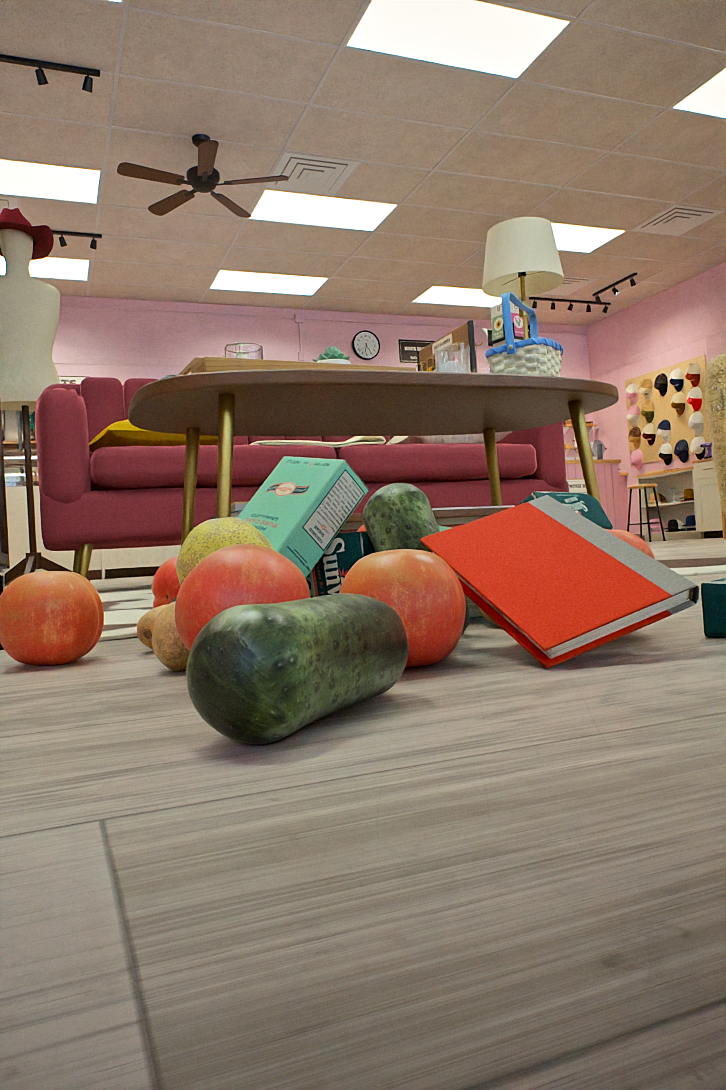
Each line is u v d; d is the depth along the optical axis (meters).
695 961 0.138
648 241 8.027
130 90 4.950
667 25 4.637
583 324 10.980
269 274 8.300
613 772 0.252
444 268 8.445
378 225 7.219
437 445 2.819
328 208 6.805
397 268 8.359
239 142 5.645
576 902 0.163
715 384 2.338
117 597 1.833
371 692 0.376
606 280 9.163
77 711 0.419
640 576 0.506
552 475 2.990
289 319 9.467
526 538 0.567
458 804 0.230
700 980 0.132
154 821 0.232
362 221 7.114
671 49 4.869
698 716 0.322
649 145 6.051
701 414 9.175
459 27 4.538
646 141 5.987
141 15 4.282
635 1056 0.114
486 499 2.892
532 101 5.349
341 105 5.258
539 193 6.768
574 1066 0.113
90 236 7.016
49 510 2.350
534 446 3.016
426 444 2.814
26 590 0.611
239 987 0.139
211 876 0.188
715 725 0.305
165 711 0.404
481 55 4.810
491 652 0.551
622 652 0.513
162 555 5.651
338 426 1.953
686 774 0.245
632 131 5.826
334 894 0.174
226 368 1.512
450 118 5.499
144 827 0.227
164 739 0.339
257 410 1.678
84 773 0.291
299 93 5.092
